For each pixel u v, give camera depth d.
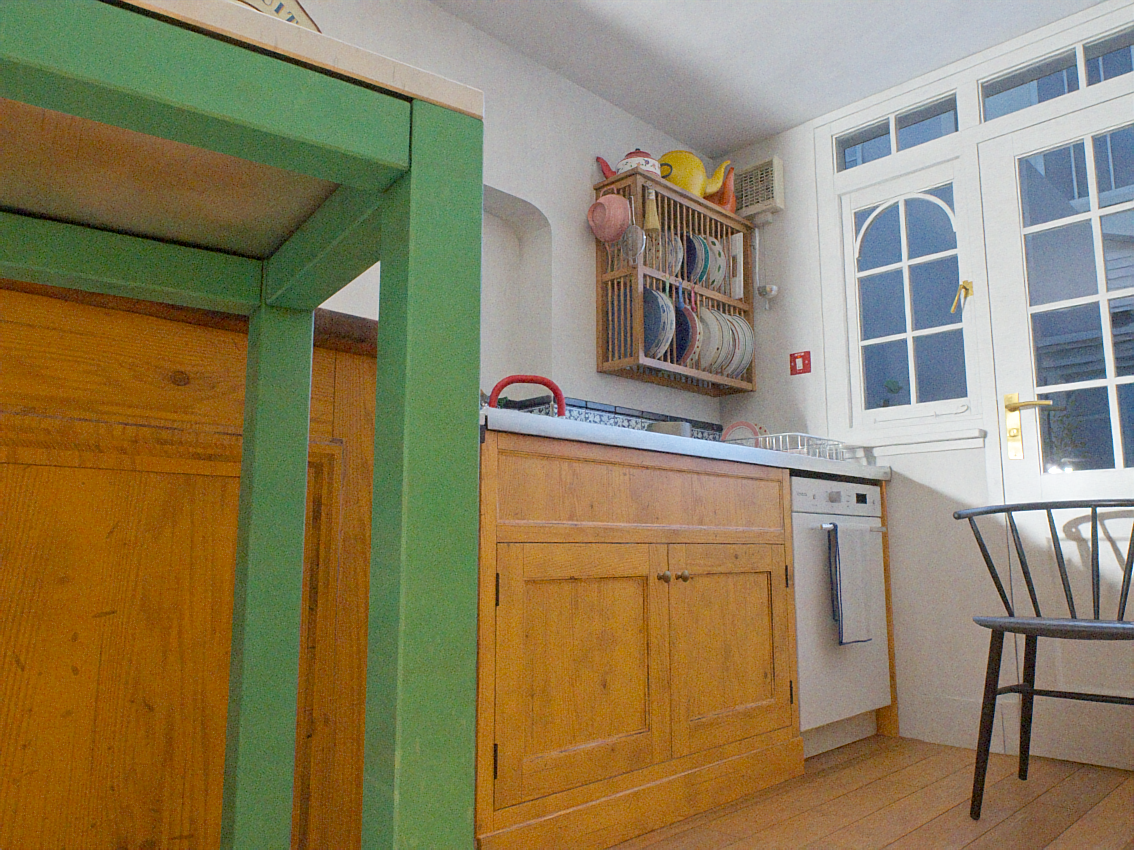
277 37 0.360
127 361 0.690
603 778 1.768
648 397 3.104
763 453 2.312
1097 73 8.209
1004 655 2.570
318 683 0.776
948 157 2.851
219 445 0.731
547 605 1.718
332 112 0.373
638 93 3.057
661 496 2.015
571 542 1.782
